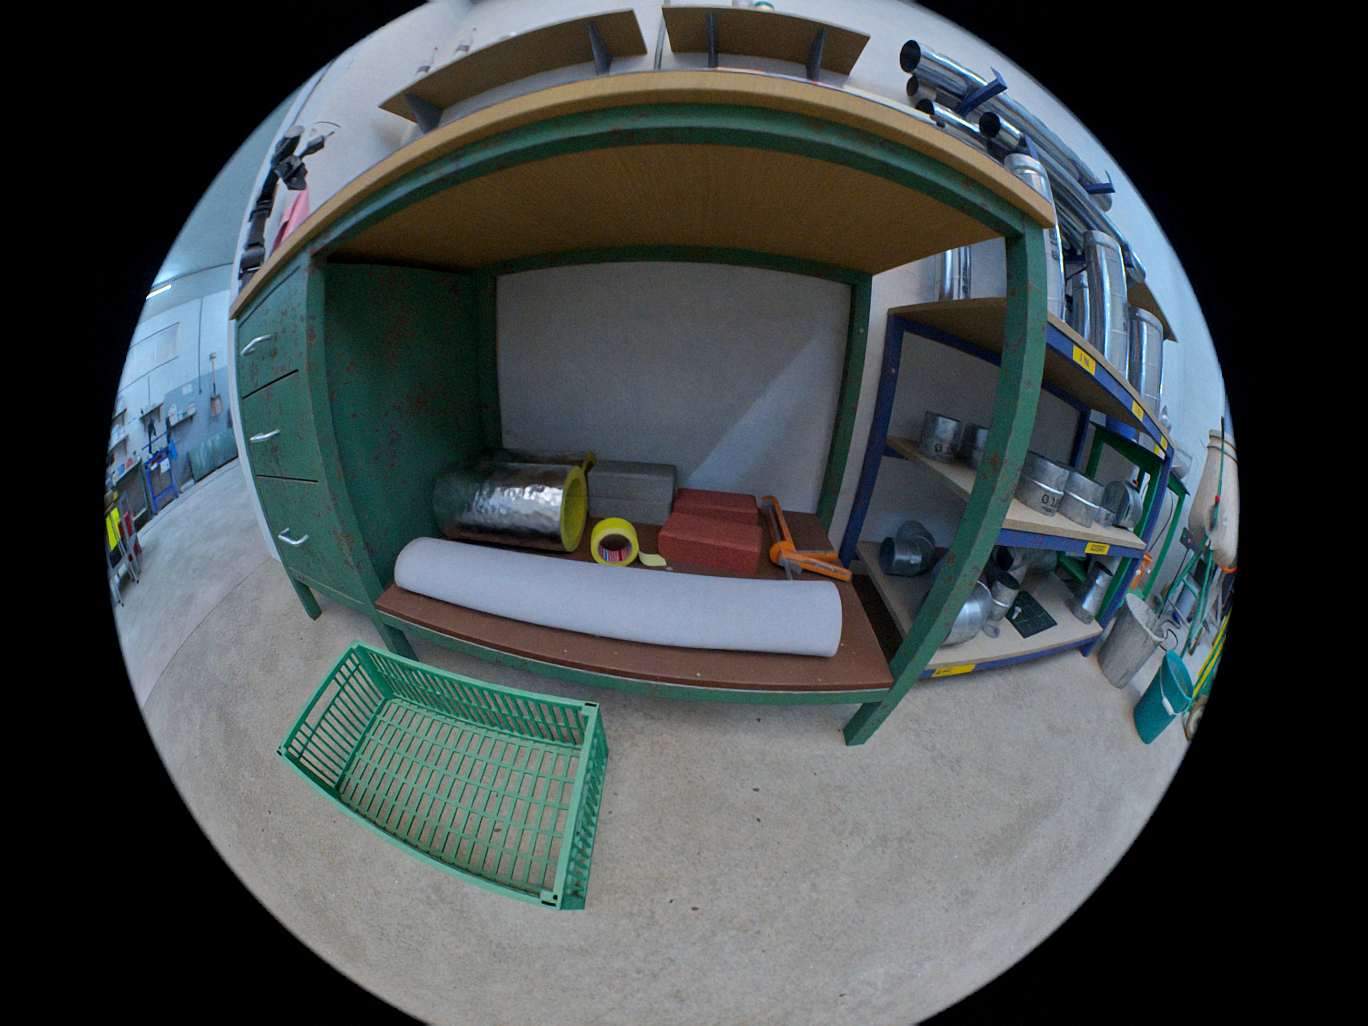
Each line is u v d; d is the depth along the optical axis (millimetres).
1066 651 579
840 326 726
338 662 389
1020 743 394
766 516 901
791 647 456
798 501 949
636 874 319
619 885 299
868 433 837
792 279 692
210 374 1426
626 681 465
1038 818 204
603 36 247
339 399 400
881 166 167
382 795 319
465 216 364
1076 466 685
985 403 730
